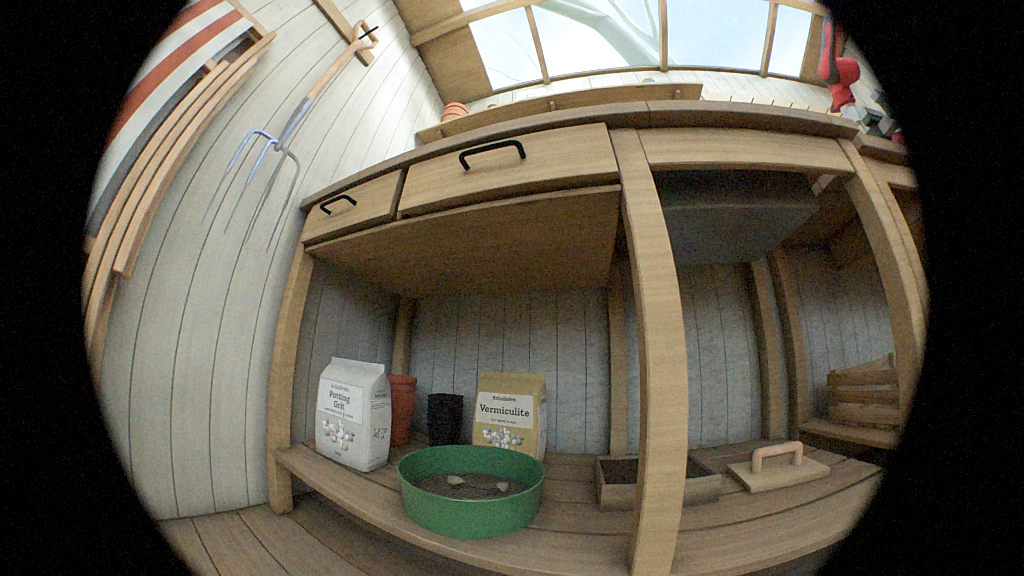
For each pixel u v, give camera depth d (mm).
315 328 658
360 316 842
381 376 543
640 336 299
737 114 282
